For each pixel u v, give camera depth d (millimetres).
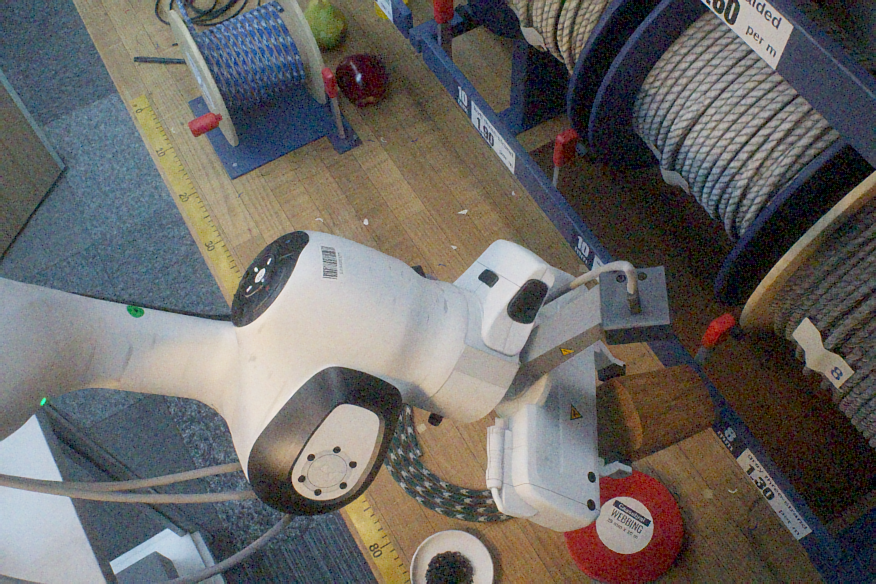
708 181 789
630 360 1111
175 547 1750
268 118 1313
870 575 716
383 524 1019
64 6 2738
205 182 1266
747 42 532
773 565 981
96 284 2228
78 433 1231
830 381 720
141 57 1377
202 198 1252
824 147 707
